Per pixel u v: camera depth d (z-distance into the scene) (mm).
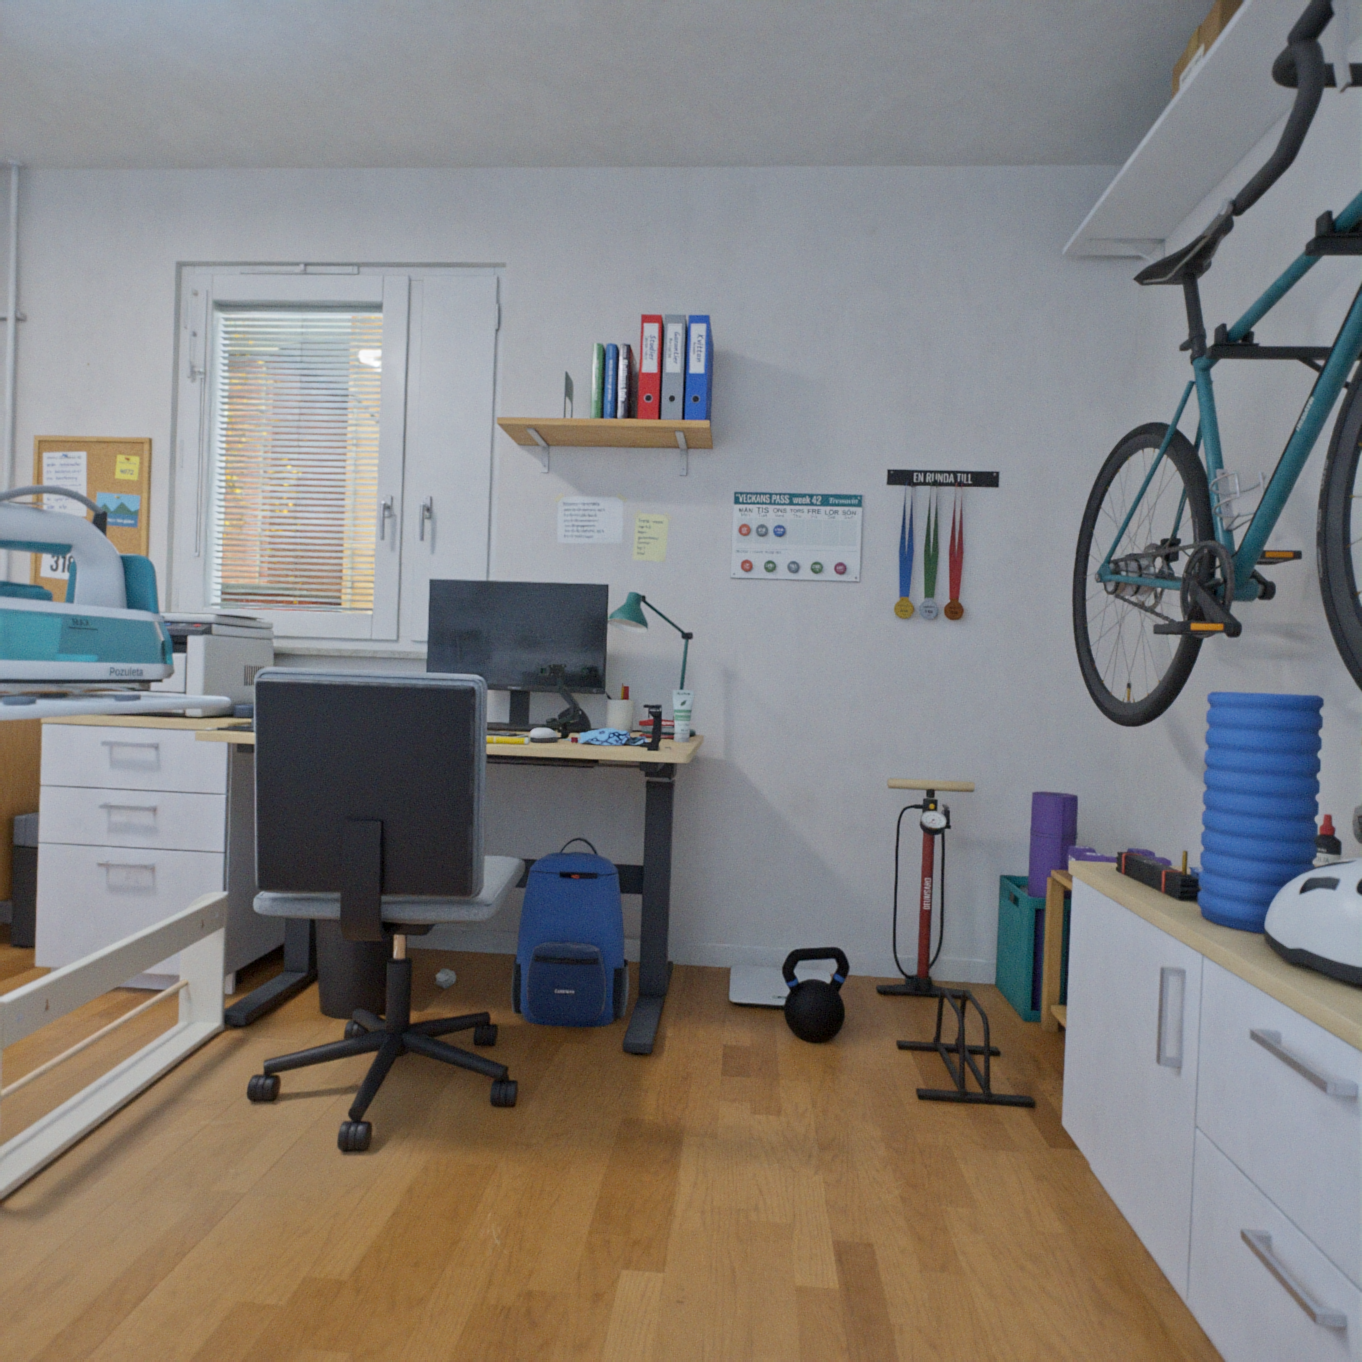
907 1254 1405
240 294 2878
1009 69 2264
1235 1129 1101
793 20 2123
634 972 2679
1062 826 2414
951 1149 1727
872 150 2631
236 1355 1150
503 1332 1207
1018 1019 2417
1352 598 1282
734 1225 1462
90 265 2896
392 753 1619
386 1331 1201
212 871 2321
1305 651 1796
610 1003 2263
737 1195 1547
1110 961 1489
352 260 2832
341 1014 2240
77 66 2389
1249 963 1076
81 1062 1954
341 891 1622
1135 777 2553
